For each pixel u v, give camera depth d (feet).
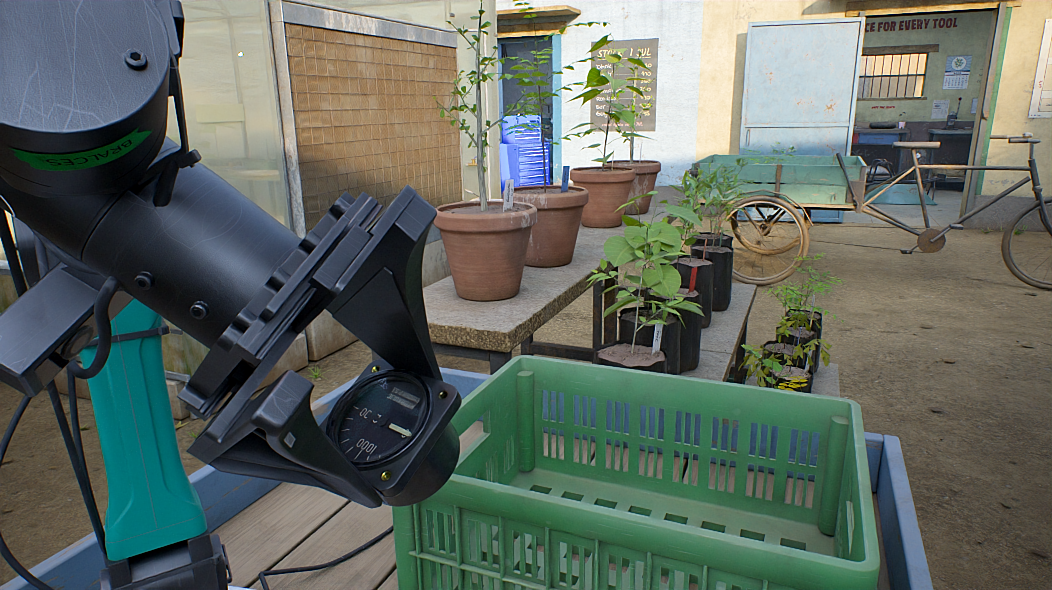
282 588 2.275
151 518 1.588
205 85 8.844
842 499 2.242
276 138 10.063
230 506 2.654
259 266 0.816
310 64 10.389
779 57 22.171
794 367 5.879
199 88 8.765
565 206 4.822
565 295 4.439
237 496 2.683
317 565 2.338
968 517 6.776
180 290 0.795
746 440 2.505
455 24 14.564
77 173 0.639
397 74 12.527
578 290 4.686
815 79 22.091
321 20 10.467
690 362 5.220
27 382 0.943
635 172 7.181
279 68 9.966
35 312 0.959
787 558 1.545
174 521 1.616
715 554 1.615
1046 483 7.342
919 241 15.309
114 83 0.587
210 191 0.819
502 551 1.878
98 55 0.585
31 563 6.316
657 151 25.153
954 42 30.687
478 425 3.421
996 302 13.929
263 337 0.741
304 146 10.435
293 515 2.682
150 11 0.614
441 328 3.794
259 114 9.724
